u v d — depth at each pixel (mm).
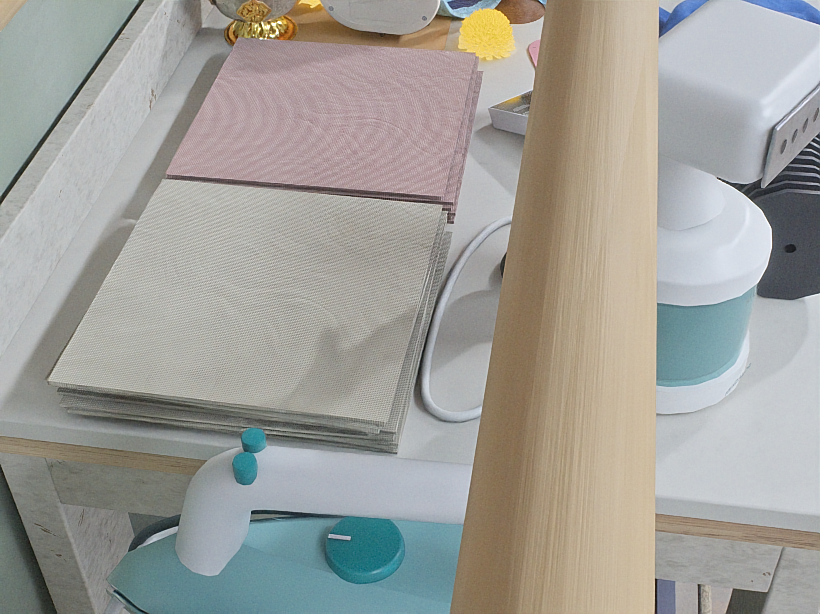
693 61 604
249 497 563
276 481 559
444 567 594
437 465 556
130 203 925
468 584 90
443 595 581
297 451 568
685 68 599
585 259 112
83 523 906
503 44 1076
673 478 707
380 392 720
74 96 935
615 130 130
